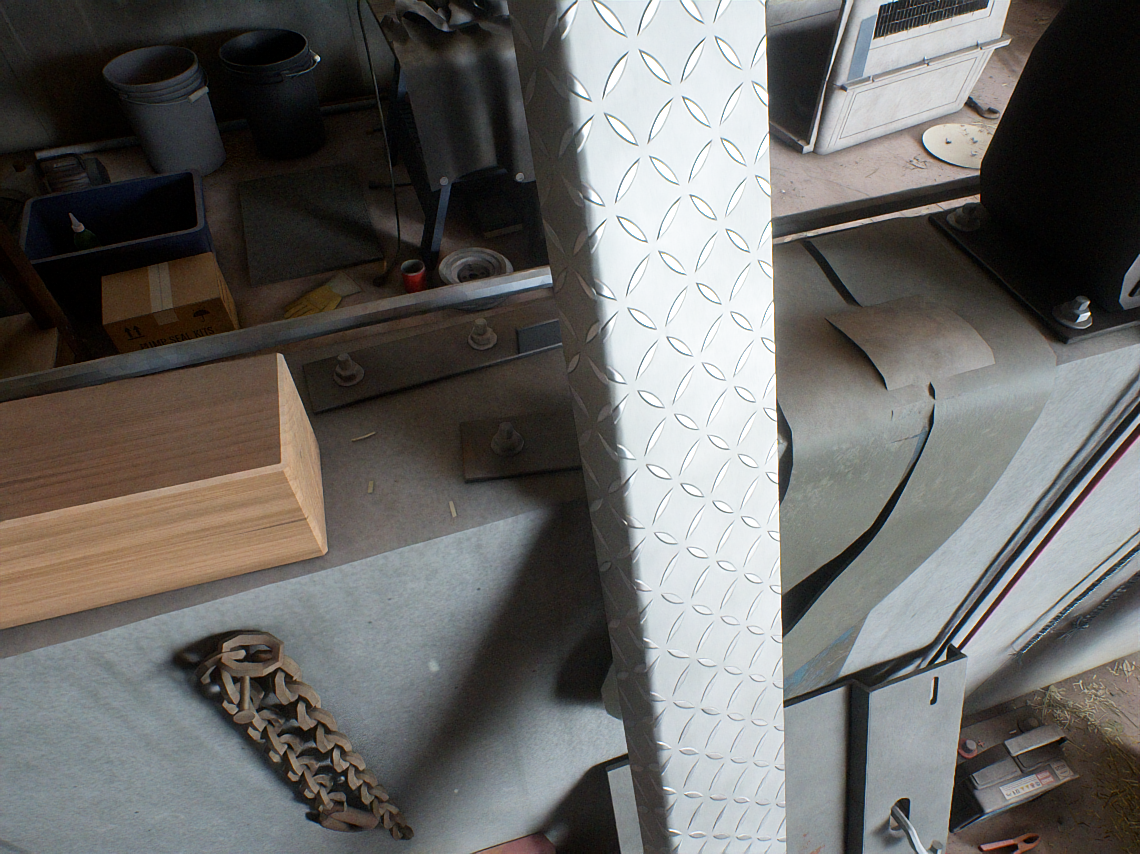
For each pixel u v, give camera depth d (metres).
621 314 0.397
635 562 0.462
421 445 0.507
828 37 3.134
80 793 0.552
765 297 0.453
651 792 0.571
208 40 2.867
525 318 0.582
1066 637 1.273
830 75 2.657
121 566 0.408
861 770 1.036
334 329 0.584
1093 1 0.518
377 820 0.740
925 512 0.634
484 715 0.693
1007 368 0.546
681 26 0.364
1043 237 0.592
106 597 0.424
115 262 2.162
